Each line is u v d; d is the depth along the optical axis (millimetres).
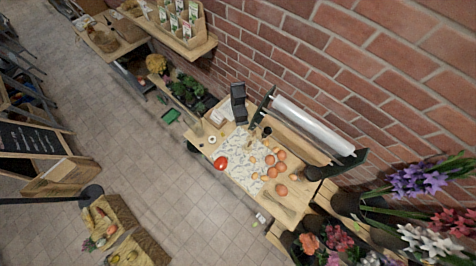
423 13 296
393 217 934
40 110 1599
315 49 541
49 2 2952
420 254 629
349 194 906
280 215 798
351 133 703
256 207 1560
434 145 471
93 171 1512
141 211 1470
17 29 2705
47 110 1646
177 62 1555
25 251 1201
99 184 1546
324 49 519
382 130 581
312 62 585
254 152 944
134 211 1464
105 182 1561
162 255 1256
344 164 701
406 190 580
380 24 365
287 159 939
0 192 1396
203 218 1485
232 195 1598
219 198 1577
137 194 1536
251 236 1441
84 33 1460
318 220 977
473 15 247
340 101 626
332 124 751
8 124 1115
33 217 1337
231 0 615
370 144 669
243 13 628
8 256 1164
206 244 1388
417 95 414
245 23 659
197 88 1450
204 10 760
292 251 1124
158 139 1819
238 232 1450
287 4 487
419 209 722
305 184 878
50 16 2935
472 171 429
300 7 468
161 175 1639
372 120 580
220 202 1560
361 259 686
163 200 1531
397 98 463
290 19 520
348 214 868
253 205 1567
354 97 567
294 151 901
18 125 1192
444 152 461
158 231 1405
